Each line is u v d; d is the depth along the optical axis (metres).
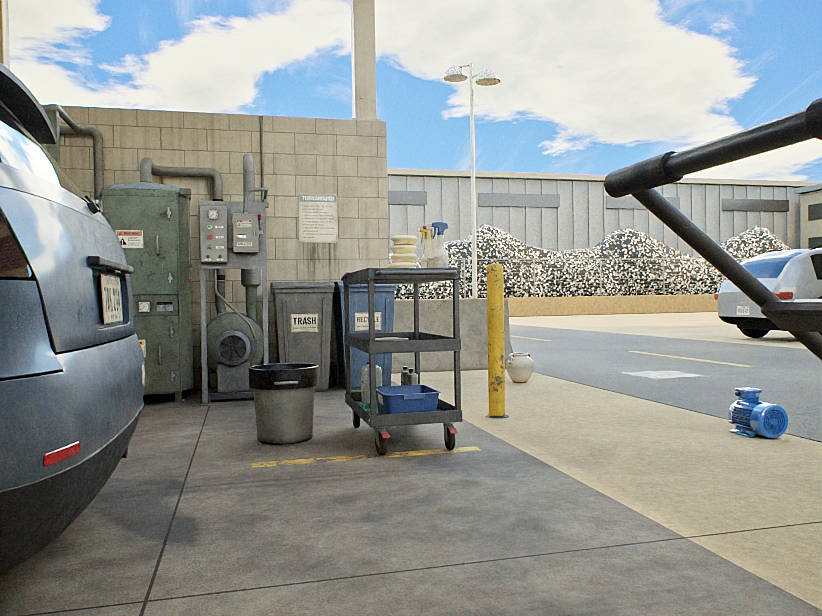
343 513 2.588
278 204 6.509
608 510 2.571
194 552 2.210
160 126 6.242
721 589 1.867
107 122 6.131
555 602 1.805
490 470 3.195
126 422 2.146
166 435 4.171
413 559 2.120
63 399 1.572
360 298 6.081
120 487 3.008
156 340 5.391
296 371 3.823
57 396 1.550
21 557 1.533
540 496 2.766
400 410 3.617
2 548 1.456
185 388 5.648
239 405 5.329
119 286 2.303
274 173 6.498
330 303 6.018
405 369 4.356
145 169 5.686
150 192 5.381
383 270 3.506
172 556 2.179
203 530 2.422
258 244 5.459
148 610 1.798
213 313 6.371
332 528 2.420
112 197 5.302
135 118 6.188
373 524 2.456
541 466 3.254
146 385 5.375
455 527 2.409
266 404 3.839
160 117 6.241
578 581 1.936
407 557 2.137
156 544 2.289
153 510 2.666
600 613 1.738
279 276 6.517
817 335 0.807
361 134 6.701
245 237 5.331
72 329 1.692
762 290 0.788
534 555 2.136
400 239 3.766
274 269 6.505
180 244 5.608
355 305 6.074
